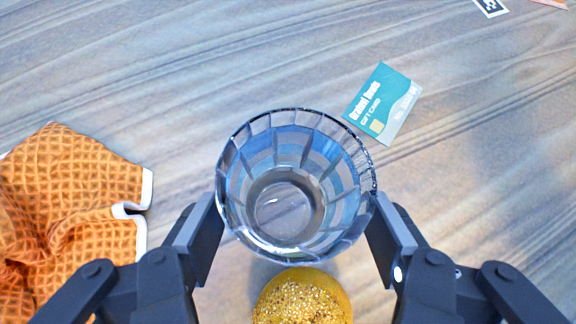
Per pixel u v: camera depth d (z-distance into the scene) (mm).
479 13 290
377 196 101
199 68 239
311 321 151
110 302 66
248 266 190
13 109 215
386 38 265
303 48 254
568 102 260
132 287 68
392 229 82
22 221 152
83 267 68
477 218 212
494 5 297
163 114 223
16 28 244
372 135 228
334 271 193
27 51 235
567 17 307
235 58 245
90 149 190
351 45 259
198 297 181
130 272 72
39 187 176
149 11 258
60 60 234
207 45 248
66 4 256
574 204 222
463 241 205
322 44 257
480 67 263
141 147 212
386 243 85
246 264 190
